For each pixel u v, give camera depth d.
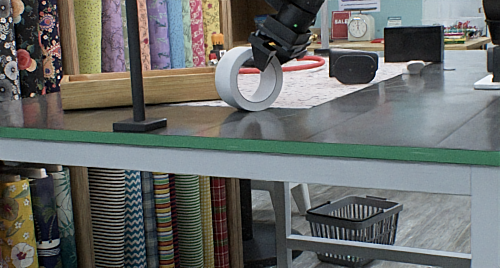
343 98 1.392
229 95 1.263
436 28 1.988
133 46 1.131
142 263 2.274
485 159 0.893
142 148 1.129
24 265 1.850
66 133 1.178
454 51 2.337
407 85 1.542
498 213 0.908
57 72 1.909
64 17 1.923
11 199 1.819
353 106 1.287
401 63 2.010
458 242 3.263
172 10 2.346
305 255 3.185
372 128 1.070
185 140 1.080
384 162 0.961
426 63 1.979
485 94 1.361
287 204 2.719
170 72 1.541
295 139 1.013
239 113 1.266
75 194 2.010
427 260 2.496
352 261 3.003
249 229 3.256
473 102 1.272
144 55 2.239
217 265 2.676
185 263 2.549
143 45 2.234
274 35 1.228
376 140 0.981
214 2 2.519
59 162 1.208
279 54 1.315
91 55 2.033
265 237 3.288
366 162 0.972
